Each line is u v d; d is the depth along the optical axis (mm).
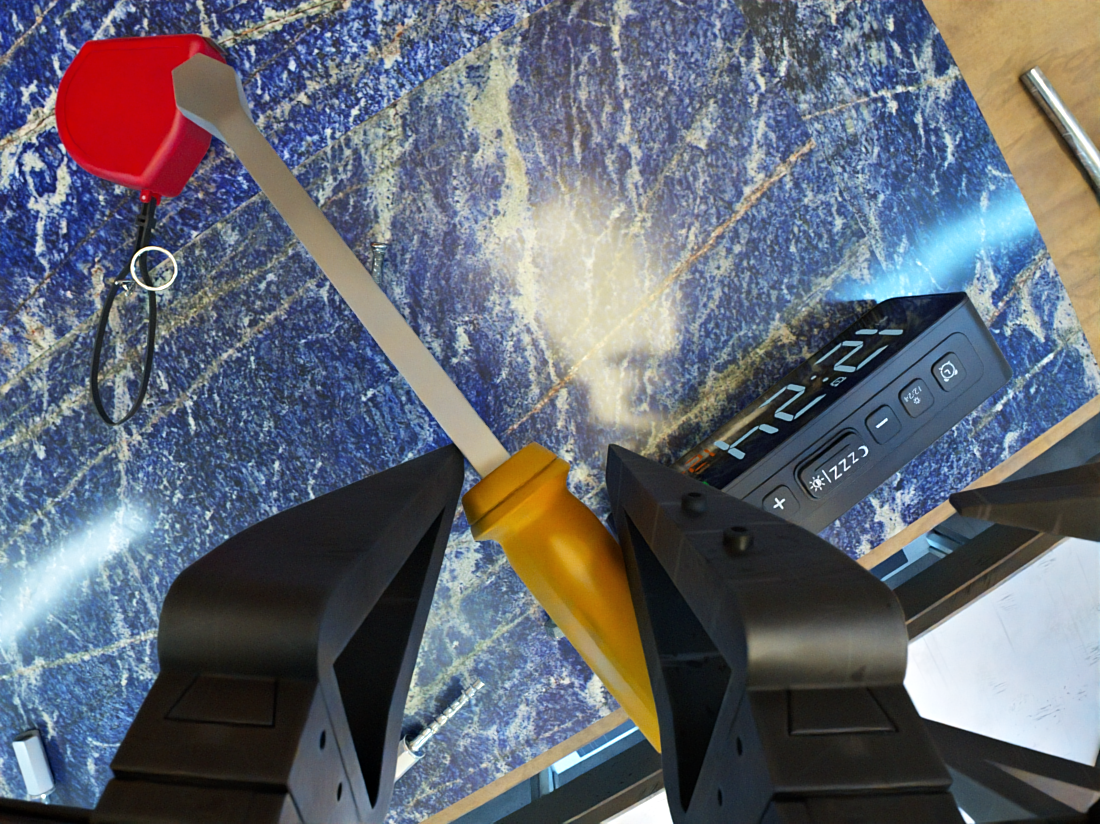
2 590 324
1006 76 312
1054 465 1282
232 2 288
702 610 84
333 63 295
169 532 324
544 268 314
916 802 60
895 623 71
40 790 328
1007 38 309
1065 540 350
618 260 315
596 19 298
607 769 405
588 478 330
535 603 339
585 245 313
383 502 102
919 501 341
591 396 324
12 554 322
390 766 102
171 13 287
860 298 323
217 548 80
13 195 296
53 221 299
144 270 289
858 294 323
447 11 294
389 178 304
